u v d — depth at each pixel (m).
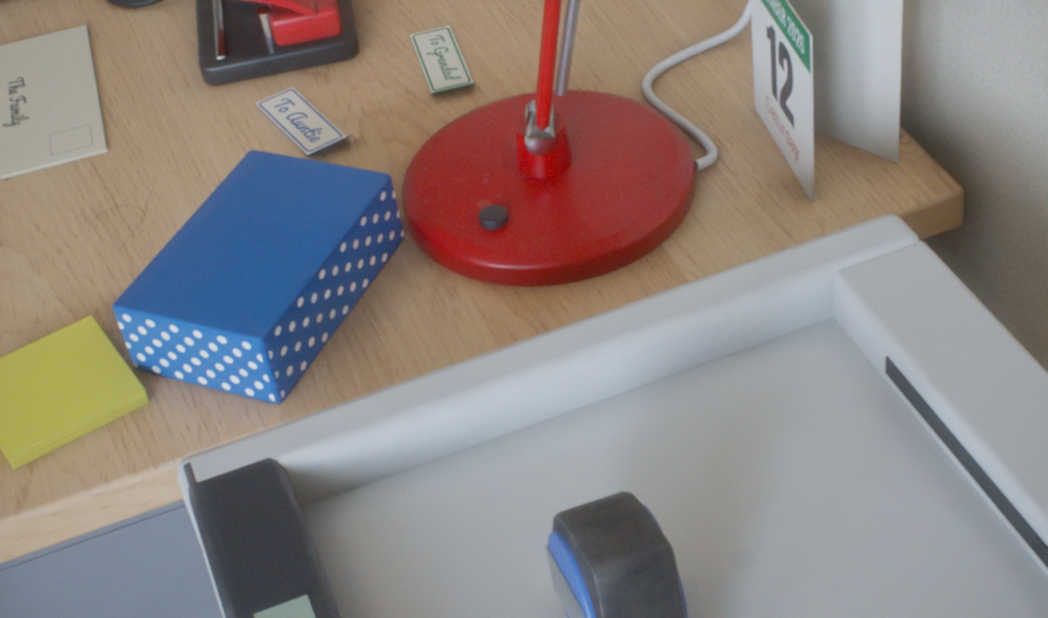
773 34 0.951
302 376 0.894
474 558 0.718
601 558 0.611
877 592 0.680
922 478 0.723
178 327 0.870
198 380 0.894
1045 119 0.879
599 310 0.907
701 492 0.731
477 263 0.928
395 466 0.758
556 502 0.736
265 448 0.742
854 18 0.934
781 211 0.952
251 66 1.112
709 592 0.690
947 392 0.723
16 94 1.135
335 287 0.908
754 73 1.012
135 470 0.856
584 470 0.749
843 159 0.982
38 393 0.893
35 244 1.010
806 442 0.746
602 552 0.614
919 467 0.728
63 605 1.037
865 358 0.782
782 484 0.729
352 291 0.926
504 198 0.957
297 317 0.877
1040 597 0.669
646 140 0.985
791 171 0.979
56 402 0.886
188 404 0.888
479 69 1.098
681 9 1.124
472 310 0.919
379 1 1.177
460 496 0.746
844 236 0.805
